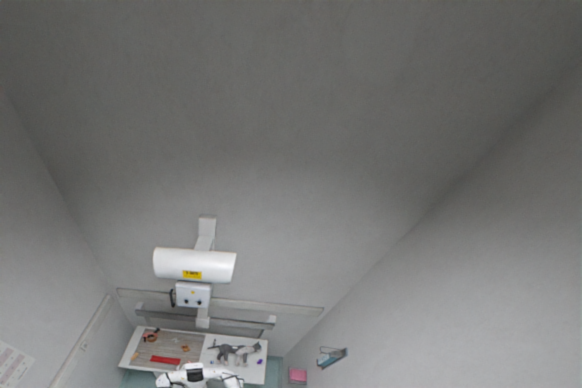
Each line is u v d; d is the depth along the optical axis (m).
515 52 0.638
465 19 0.603
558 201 0.613
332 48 0.674
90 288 1.665
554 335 0.565
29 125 0.955
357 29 0.639
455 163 0.877
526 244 0.661
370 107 0.773
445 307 0.863
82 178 1.128
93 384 2.019
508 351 0.648
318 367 1.791
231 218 1.214
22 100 0.883
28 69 0.802
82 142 0.985
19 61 0.787
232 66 0.732
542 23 0.593
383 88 0.731
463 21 0.606
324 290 1.620
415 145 0.846
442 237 0.944
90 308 1.720
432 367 0.861
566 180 0.607
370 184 0.981
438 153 0.857
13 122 0.917
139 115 0.876
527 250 0.656
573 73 0.642
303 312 1.842
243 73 0.742
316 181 0.999
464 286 0.810
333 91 0.751
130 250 1.524
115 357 2.341
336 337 1.619
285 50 0.689
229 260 0.949
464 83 0.699
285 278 1.565
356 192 1.017
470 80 0.693
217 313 2.092
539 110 0.704
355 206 1.072
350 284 1.533
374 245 1.243
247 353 1.924
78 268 1.489
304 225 1.193
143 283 1.834
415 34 0.634
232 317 2.120
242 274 1.586
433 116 0.772
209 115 0.848
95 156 1.029
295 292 1.682
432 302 0.923
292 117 0.822
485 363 0.696
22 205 1.029
